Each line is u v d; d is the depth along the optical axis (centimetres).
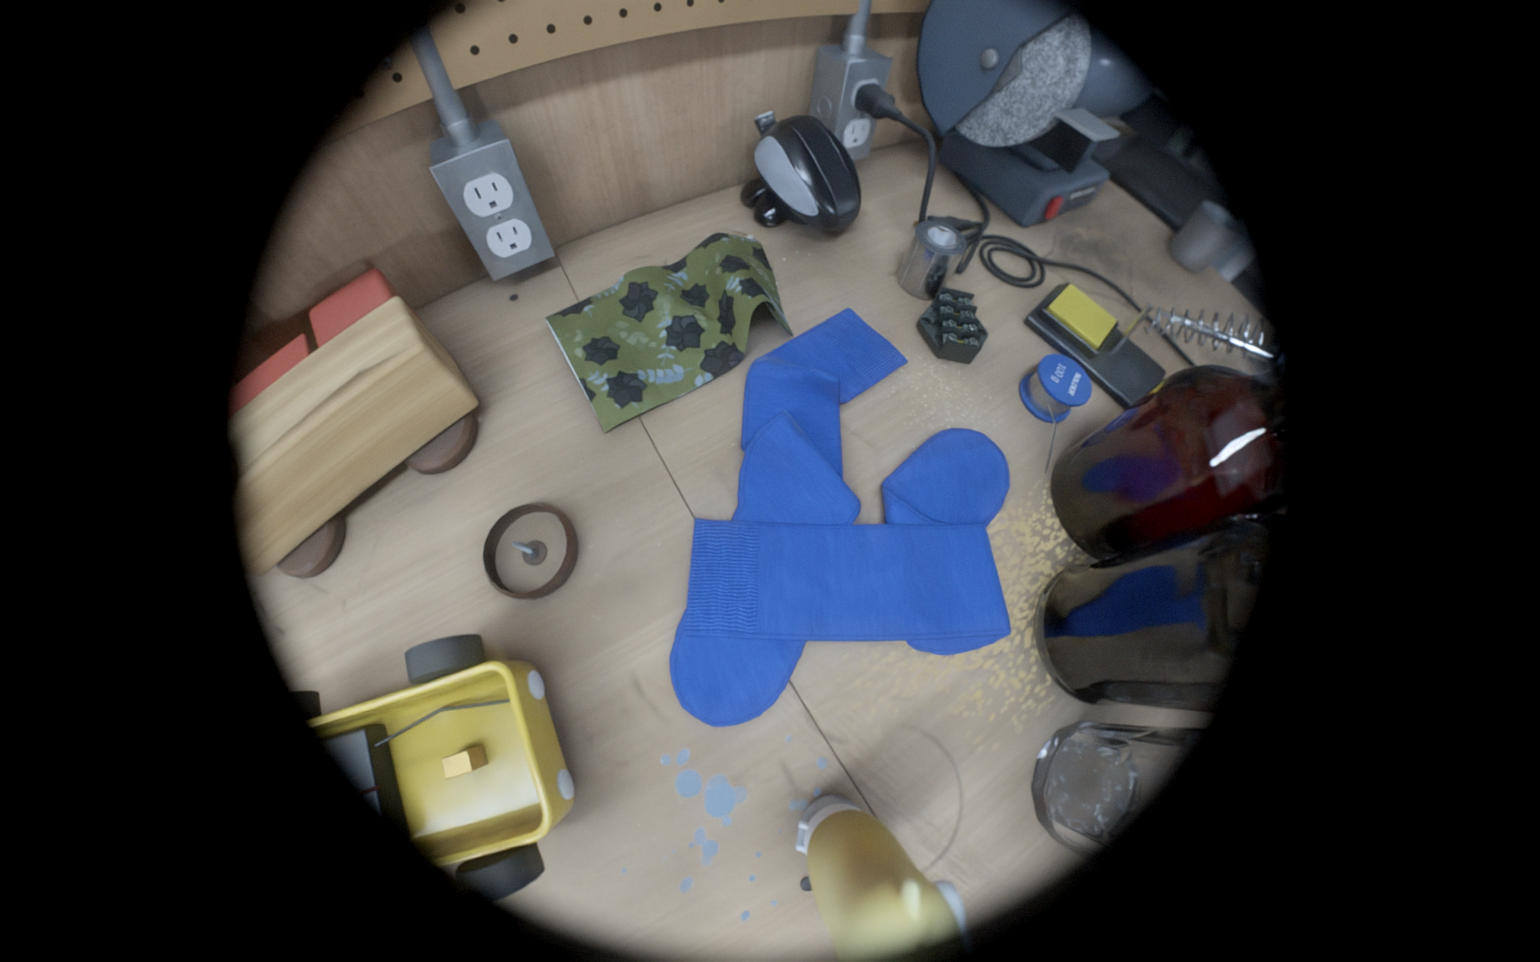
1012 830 19.0
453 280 34.2
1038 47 26.0
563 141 30.3
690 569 24.8
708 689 21.8
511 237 29.8
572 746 20.4
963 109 33.7
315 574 22.6
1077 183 40.1
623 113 31.0
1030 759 20.7
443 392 24.4
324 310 22.8
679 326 32.1
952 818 19.4
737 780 20.2
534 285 35.0
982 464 28.7
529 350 31.8
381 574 23.5
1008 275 38.0
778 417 25.5
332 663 20.7
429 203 28.0
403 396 22.3
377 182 24.5
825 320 34.0
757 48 31.7
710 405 30.3
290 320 27.1
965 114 33.8
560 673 22.0
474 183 25.0
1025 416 31.3
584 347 30.1
